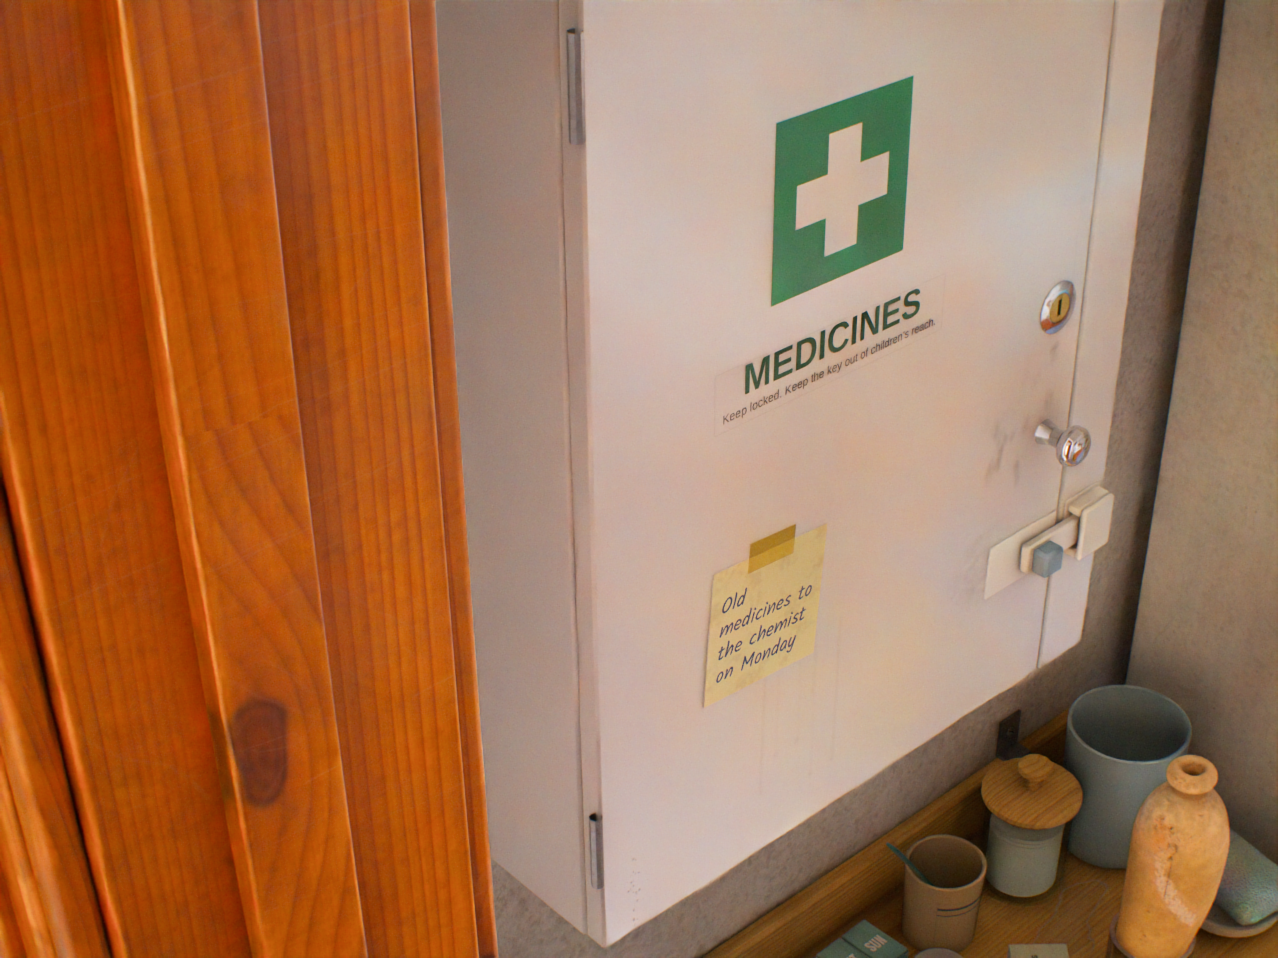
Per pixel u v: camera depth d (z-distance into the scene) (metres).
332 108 0.462
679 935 1.341
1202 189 1.367
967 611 1.074
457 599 0.571
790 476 0.912
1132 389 1.461
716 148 0.787
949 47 0.862
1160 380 1.486
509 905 1.195
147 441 0.465
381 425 0.515
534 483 0.853
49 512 0.453
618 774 0.916
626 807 0.931
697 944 1.362
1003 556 1.073
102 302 0.440
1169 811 1.244
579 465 0.821
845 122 0.835
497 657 0.937
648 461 0.838
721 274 0.821
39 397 0.439
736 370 0.853
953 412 0.983
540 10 0.726
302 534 0.497
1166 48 1.306
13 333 0.427
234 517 0.479
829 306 0.880
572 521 0.844
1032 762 1.446
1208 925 1.436
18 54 0.400
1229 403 1.421
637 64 0.738
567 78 0.722
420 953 0.617
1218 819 1.243
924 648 1.058
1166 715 1.515
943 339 0.951
